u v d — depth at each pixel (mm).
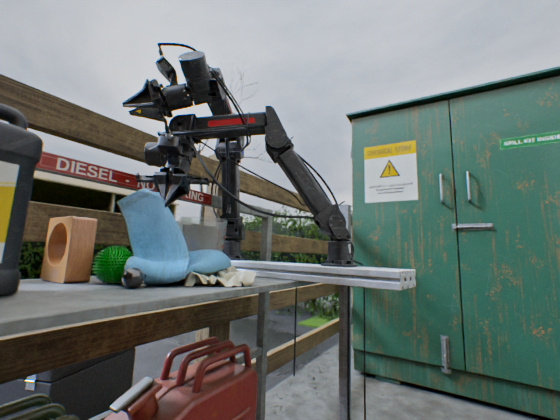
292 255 4098
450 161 1878
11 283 392
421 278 1866
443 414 1543
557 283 1531
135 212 605
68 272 536
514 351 1580
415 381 1822
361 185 2165
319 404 1603
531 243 1608
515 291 1614
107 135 803
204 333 1152
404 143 2046
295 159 760
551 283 1543
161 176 668
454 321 1739
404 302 1897
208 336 1140
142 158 892
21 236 408
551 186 1600
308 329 3216
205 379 696
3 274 384
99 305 345
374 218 2080
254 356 1173
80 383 1172
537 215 1613
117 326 800
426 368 1802
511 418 1536
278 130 752
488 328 1651
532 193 1638
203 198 981
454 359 1712
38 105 672
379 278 630
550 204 1591
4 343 604
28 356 635
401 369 1872
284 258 4154
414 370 1833
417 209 1940
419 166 1972
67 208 711
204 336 1150
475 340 1674
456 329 1728
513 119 1735
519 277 1613
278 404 1589
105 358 1290
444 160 1897
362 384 1869
